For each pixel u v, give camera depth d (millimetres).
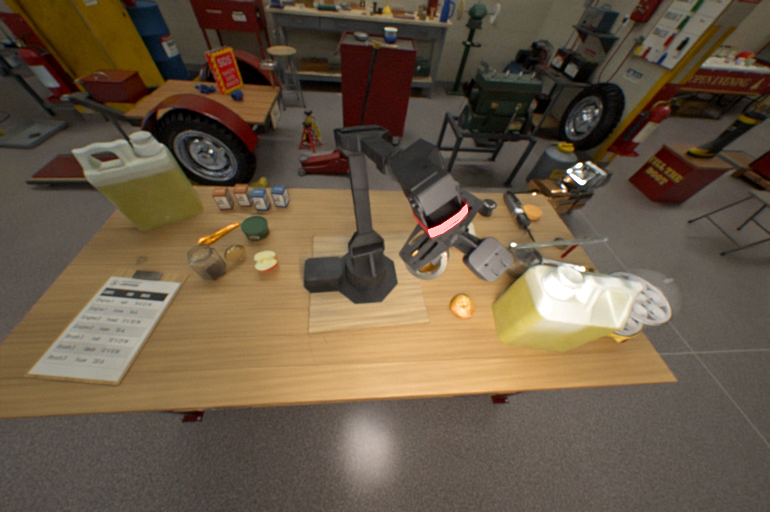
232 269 785
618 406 1401
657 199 2627
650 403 1423
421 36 3298
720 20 1914
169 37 3064
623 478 1206
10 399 543
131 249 803
